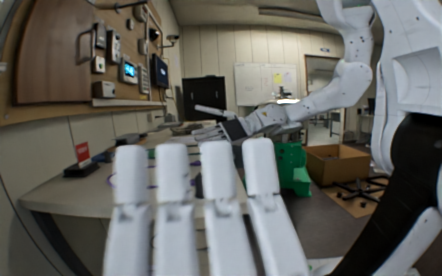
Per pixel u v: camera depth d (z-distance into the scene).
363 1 0.259
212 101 2.544
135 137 0.746
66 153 0.456
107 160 0.499
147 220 0.071
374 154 0.268
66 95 0.400
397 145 0.210
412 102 0.176
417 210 0.152
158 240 0.061
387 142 0.237
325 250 0.931
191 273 0.051
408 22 0.113
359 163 1.770
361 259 0.232
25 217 0.253
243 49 2.985
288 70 3.135
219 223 0.068
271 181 0.080
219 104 2.563
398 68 0.190
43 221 0.274
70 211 0.256
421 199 0.151
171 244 0.060
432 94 0.140
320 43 3.022
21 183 0.267
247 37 2.923
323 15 0.360
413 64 0.159
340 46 3.054
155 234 0.907
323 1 0.312
